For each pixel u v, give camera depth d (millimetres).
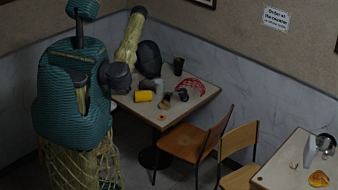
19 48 2730
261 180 2241
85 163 2152
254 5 2581
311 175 2226
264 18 2567
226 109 3153
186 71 3289
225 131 3259
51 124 1942
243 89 2950
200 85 2903
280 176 2273
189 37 3111
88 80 1929
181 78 3172
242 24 2716
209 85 3106
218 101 3178
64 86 1811
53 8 2838
